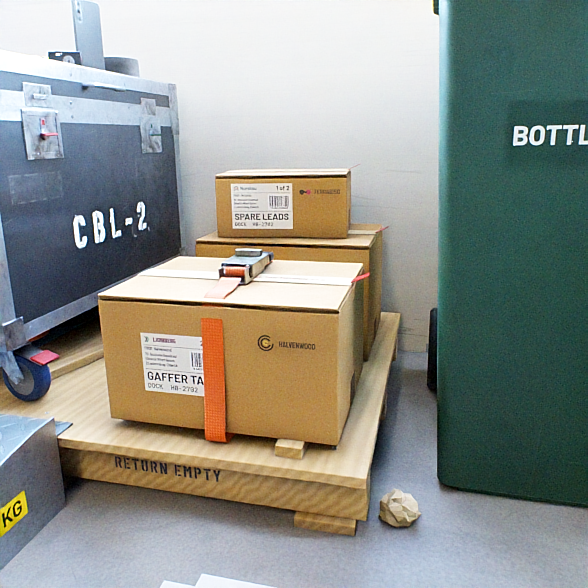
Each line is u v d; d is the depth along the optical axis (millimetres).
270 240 1223
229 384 869
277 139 1546
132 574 795
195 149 1613
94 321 1520
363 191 1521
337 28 1436
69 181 1095
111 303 886
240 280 940
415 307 1565
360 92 1460
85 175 1144
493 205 810
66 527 895
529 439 899
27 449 849
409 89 1428
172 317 865
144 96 1359
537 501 938
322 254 1179
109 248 1241
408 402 1296
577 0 713
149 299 867
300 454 844
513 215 807
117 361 911
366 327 1195
